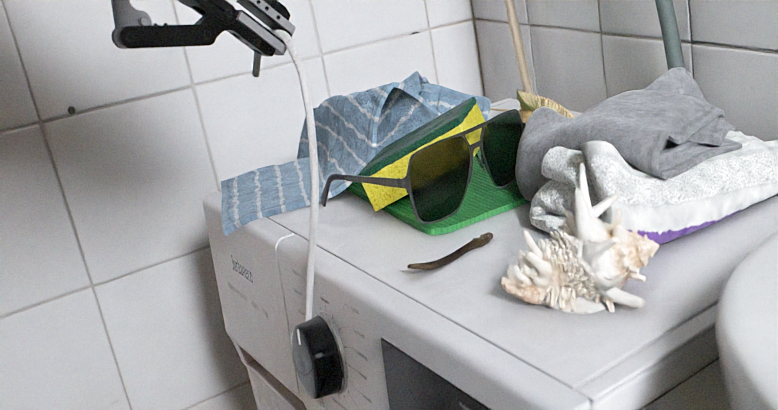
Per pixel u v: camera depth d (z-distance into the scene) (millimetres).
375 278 632
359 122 811
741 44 834
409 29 1142
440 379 544
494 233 681
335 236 715
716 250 606
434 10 1160
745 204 656
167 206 992
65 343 952
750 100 845
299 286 702
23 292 917
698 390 520
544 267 547
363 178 695
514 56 1147
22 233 906
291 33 634
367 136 805
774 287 443
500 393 493
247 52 1016
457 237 682
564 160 638
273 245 729
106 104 933
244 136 1032
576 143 658
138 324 997
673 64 868
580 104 1064
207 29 594
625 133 635
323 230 731
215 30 602
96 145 934
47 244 923
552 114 750
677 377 502
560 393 466
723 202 640
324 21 1067
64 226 930
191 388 1050
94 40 914
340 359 656
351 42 1095
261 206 790
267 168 873
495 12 1152
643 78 959
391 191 734
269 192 825
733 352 397
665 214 608
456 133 716
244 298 822
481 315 557
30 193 904
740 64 842
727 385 411
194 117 992
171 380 1033
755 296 437
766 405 361
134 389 1008
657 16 914
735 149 670
